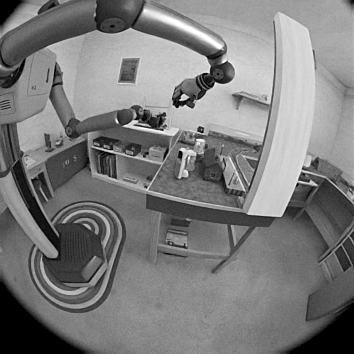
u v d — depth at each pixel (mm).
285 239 1219
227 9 826
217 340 249
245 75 1337
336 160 1318
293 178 398
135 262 846
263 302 530
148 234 1153
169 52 1324
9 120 164
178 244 1081
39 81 243
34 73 193
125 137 1754
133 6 114
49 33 78
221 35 1179
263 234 1318
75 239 637
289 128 368
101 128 530
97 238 764
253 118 1513
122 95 1564
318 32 489
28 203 332
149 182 1726
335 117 1271
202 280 793
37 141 1107
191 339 272
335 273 392
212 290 705
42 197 1007
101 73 1460
